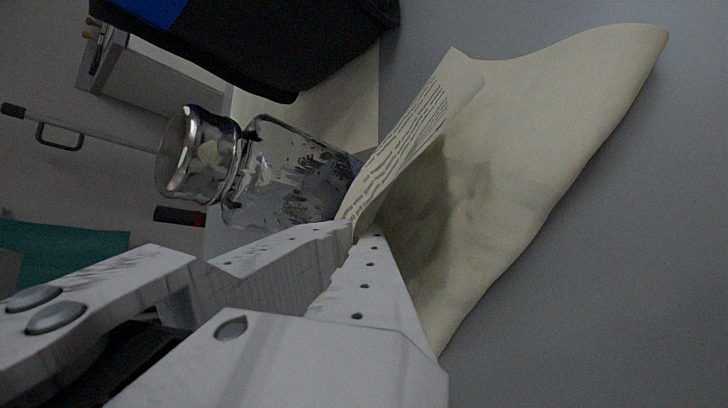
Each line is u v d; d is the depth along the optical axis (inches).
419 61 6.78
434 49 6.57
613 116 3.72
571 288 4.22
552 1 5.11
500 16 5.69
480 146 5.21
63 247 33.27
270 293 2.82
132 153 50.46
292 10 6.03
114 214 47.55
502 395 4.52
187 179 4.13
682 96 3.81
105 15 5.70
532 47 5.19
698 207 3.54
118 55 38.48
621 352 3.75
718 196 3.45
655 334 3.58
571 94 3.89
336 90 8.53
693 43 3.83
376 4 6.59
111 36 38.33
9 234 30.50
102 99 48.06
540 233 4.60
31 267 31.24
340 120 8.17
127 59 39.88
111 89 46.63
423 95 4.92
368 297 2.19
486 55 5.73
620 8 4.44
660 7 4.12
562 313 4.23
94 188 45.97
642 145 3.99
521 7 5.45
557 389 4.10
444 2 6.63
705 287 3.39
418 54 6.84
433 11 6.79
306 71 7.84
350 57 7.68
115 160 48.49
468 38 6.06
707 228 3.46
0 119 39.02
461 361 5.00
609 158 4.21
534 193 4.06
